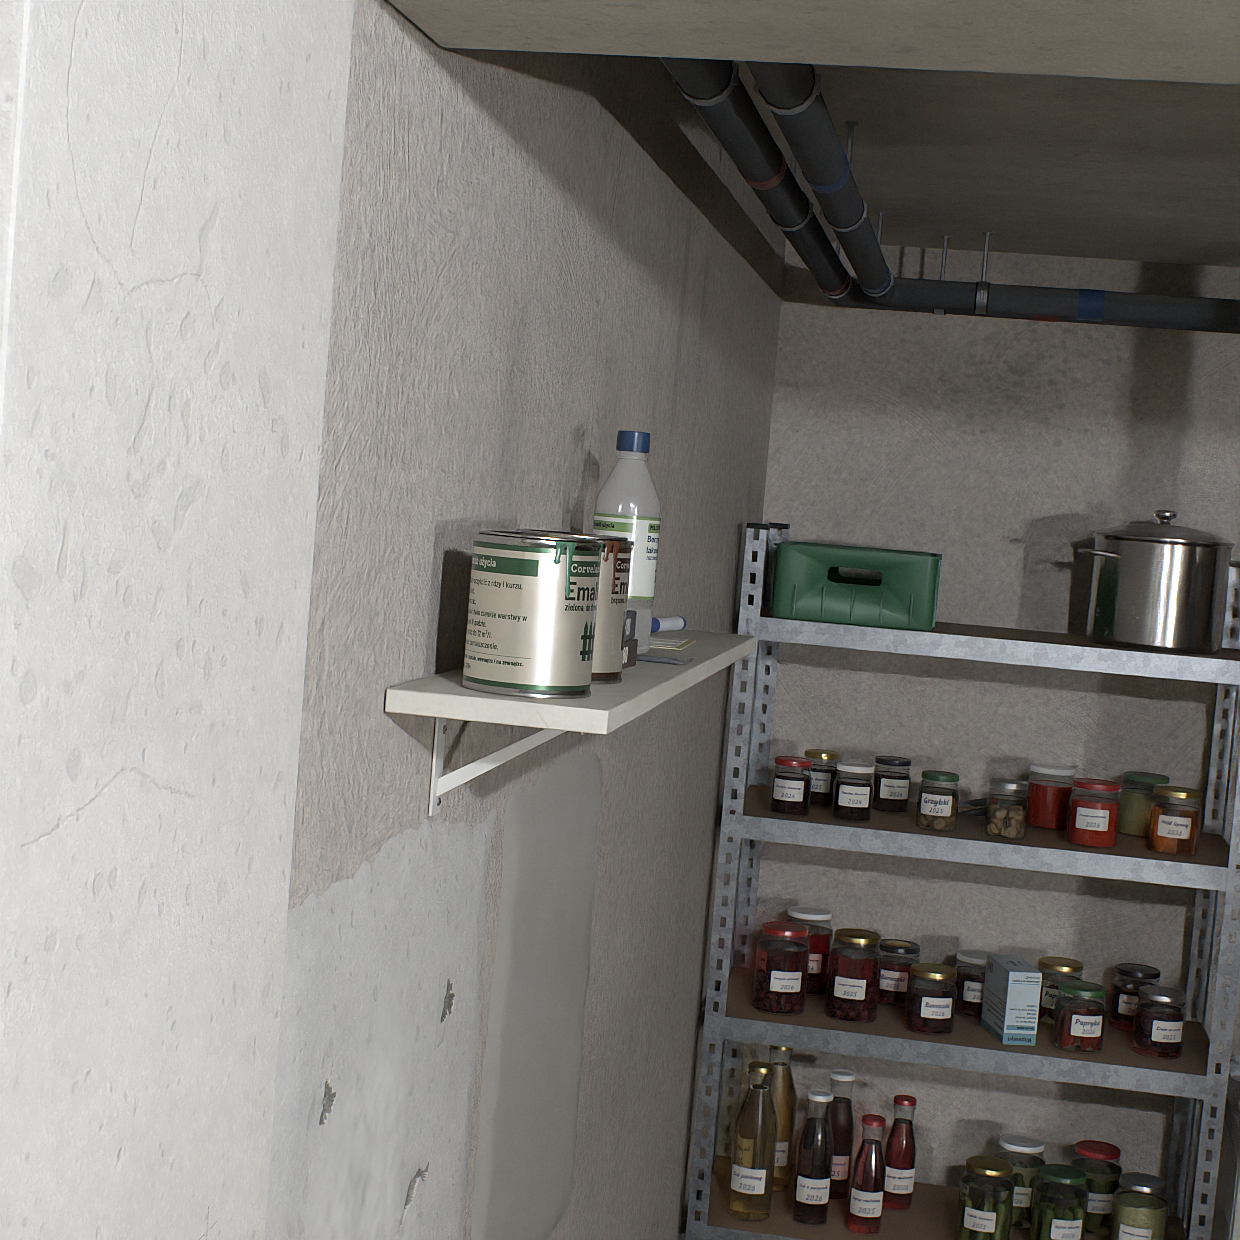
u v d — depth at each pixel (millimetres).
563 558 1503
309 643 1315
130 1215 985
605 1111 2695
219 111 969
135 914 959
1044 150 2752
